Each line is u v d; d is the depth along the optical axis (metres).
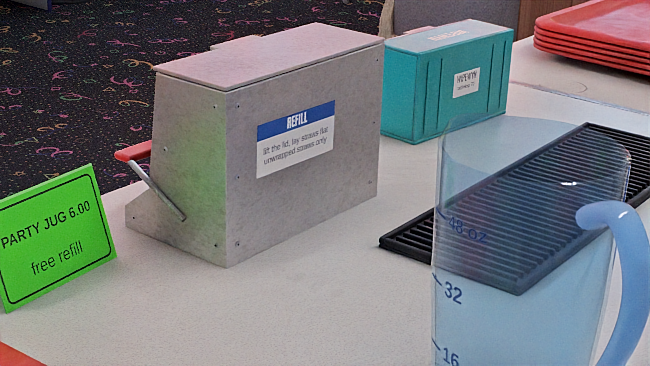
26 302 0.897
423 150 1.264
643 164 1.220
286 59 0.986
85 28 5.644
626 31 1.671
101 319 0.878
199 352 0.835
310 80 0.992
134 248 1.000
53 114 4.369
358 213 1.090
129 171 3.829
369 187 1.118
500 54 1.351
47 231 0.919
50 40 5.405
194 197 0.967
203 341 0.851
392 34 4.852
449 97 1.299
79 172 0.952
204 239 0.975
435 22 4.685
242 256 0.980
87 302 0.903
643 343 0.869
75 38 5.455
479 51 1.316
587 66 1.618
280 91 0.961
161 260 0.979
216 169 0.938
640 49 1.531
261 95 0.942
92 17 5.865
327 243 1.023
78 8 6.044
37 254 0.909
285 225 1.020
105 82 4.789
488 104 1.361
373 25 5.897
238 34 5.629
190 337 0.856
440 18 4.665
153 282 0.939
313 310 0.902
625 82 1.547
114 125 4.270
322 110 1.018
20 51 5.204
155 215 1.009
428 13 4.682
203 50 5.323
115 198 1.106
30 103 4.488
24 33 5.513
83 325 0.868
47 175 3.771
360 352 0.843
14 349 0.793
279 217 1.009
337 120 1.042
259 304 0.909
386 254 1.005
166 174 0.983
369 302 0.918
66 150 4.000
